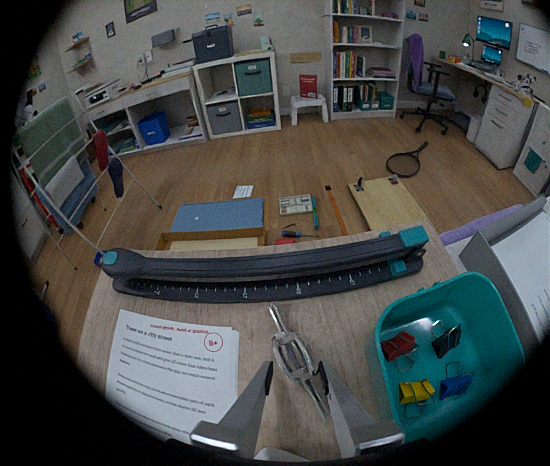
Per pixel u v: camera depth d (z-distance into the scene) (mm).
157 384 96
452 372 94
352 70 1971
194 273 162
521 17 960
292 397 105
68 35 1193
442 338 116
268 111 2095
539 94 1099
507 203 1129
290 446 69
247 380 115
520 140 1262
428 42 2022
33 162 444
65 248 953
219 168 1685
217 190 1470
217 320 156
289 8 1755
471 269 178
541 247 164
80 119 1941
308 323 155
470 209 1152
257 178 1553
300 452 65
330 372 91
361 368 120
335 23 1690
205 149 1955
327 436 76
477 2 1485
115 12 1327
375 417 84
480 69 1813
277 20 1821
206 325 151
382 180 1395
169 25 1637
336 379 81
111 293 159
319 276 185
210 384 107
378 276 179
